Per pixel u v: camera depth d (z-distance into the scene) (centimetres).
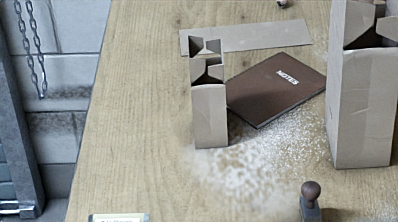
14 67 218.7
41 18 208.6
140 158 150.5
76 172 148.6
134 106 163.0
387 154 142.7
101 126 158.6
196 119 146.9
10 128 222.5
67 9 206.6
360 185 141.4
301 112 158.2
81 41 212.6
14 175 233.7
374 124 138.6
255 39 179.1
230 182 144.0
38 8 206.8
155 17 189.1
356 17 125.6
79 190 144.8
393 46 135.0
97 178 147.0
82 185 145.8
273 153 149.3
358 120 138.0
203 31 182.7
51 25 209.9
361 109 136.5
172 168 147.8
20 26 193.9
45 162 240.5
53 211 245.1
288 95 160.7
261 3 191.0
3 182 238.8
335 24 135.2
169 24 186.3
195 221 137.0
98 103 164.5
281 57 171.1
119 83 169.5
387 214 135.7
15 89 219.9
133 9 192.5
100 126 158.7
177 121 158.4
